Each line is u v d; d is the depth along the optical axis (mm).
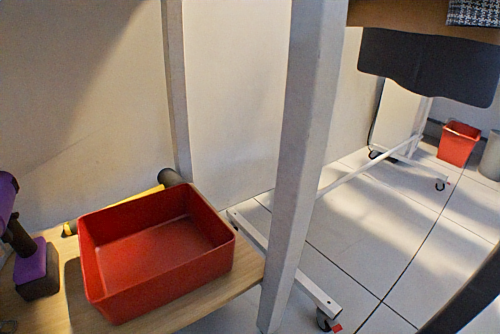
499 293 130
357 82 1100
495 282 133
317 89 210
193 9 531
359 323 499
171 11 446
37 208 495
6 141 402
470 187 1033
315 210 901
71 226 455
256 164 905
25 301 307
